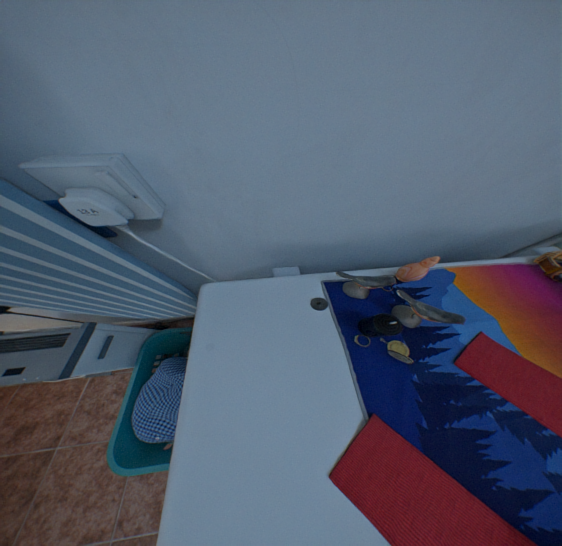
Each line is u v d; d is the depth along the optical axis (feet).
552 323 0.820
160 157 0.647
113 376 2.849
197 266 1.478
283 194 0.866
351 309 0.864
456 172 0.851
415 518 0.470
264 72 0.475
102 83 0.462
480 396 0.644
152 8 0.371
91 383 2.786
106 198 0.632
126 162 0.627
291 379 0.680
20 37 0.387
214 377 0.681
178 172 0.707
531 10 0.425
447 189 0.950
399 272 0.924
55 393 2.701
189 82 0.477
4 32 0.379
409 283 0.965
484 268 1.039
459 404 0.628
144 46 0.415
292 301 0.892
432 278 0.989
